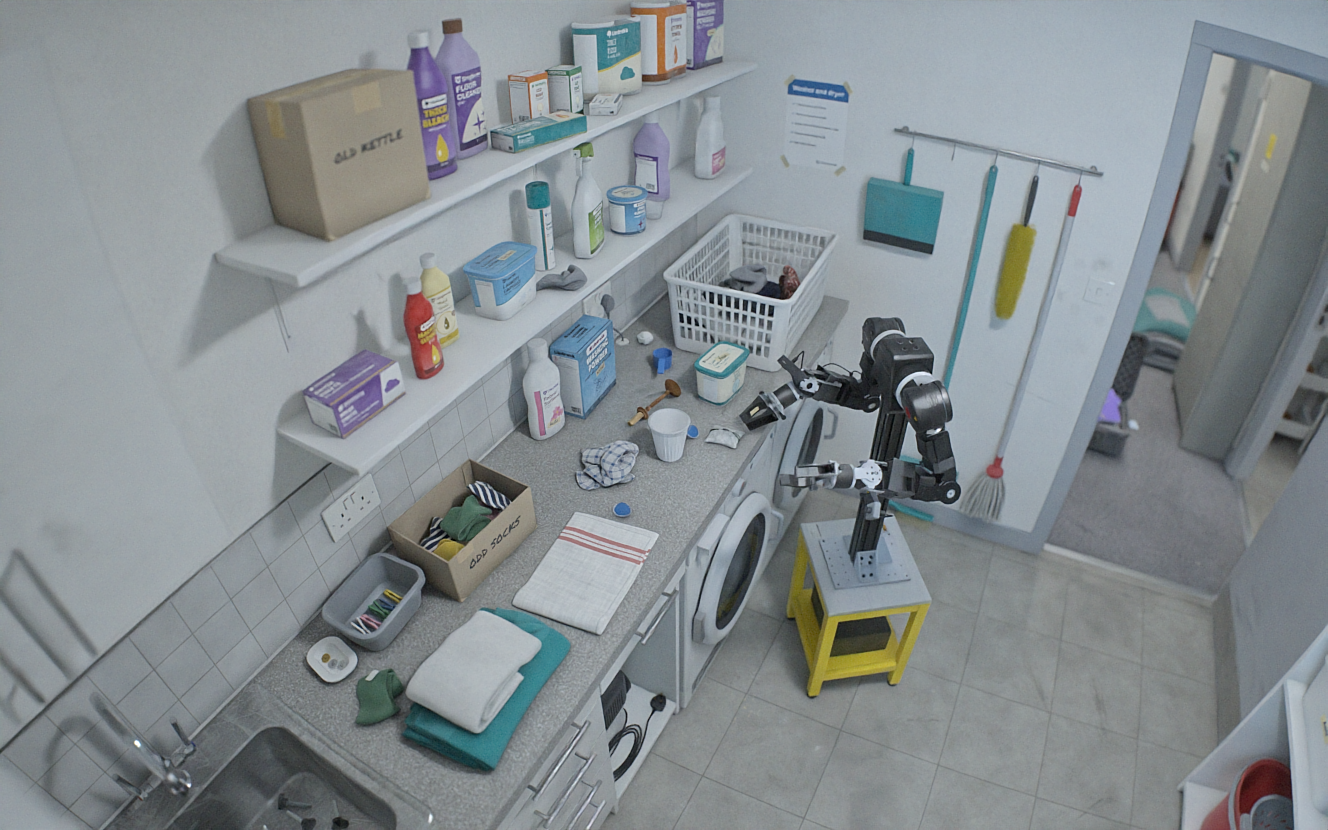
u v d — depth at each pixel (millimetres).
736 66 2126
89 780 948
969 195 2170
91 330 629
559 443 1913
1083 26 1731
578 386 1936
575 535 1636
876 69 2089
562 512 1705
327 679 1281
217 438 1120
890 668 2220
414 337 1301
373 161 1039
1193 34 1577
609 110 1588
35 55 486
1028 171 2038
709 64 2119
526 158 1330
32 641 616
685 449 1895
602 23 1580
